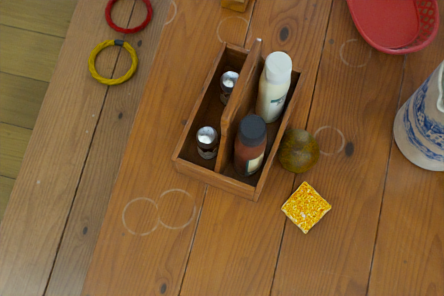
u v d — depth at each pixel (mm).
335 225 919
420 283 888
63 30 1883
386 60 1006
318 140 964
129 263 909
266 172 862
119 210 936
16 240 1225
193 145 957
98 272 906
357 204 929
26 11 1909
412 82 992
